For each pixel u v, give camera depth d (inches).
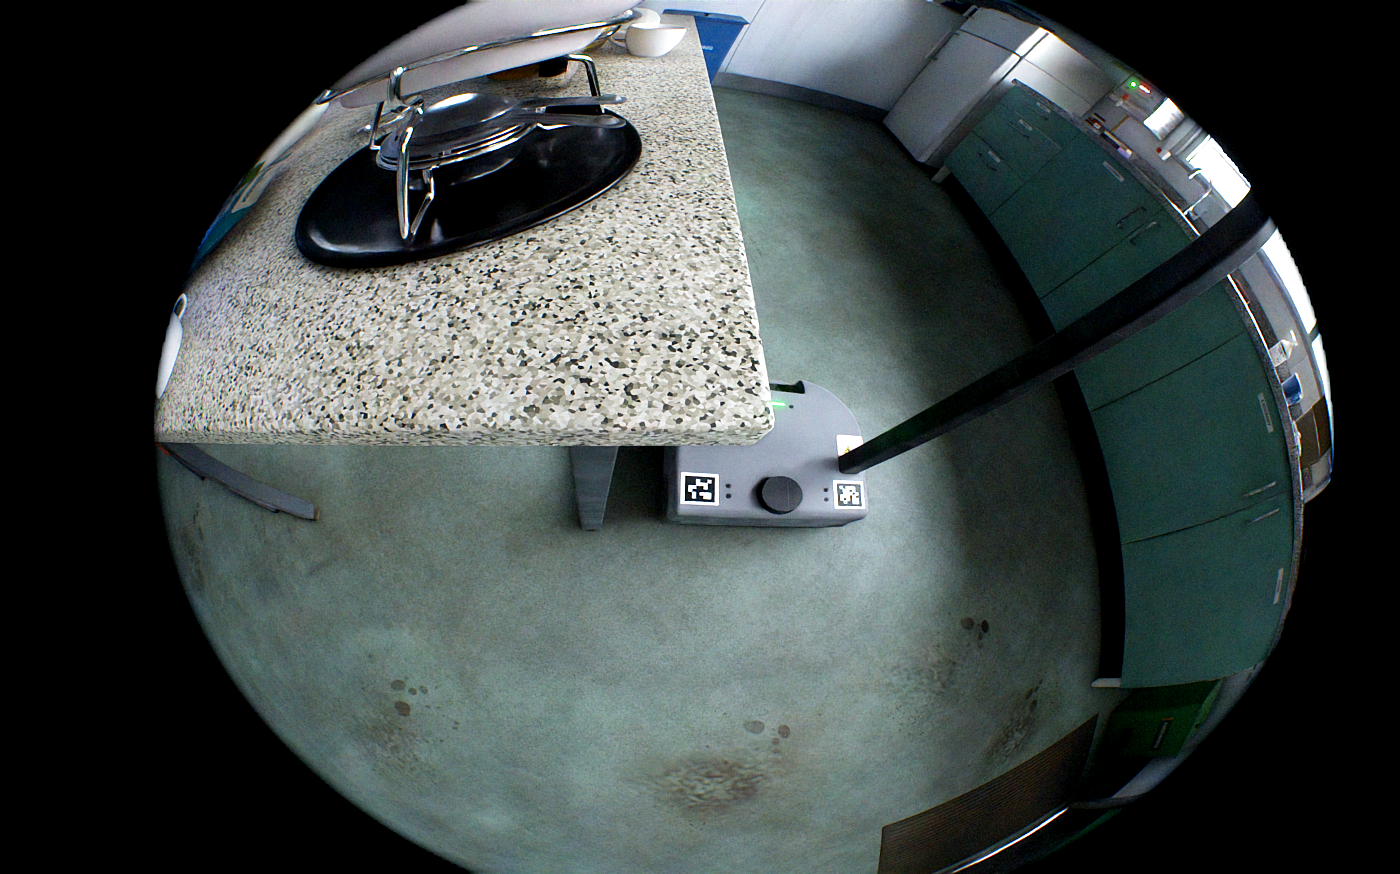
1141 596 36.98
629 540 33.72
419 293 6.38
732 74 65.71
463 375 6.16
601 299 7.31
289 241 5.66
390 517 28.43
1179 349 33.84
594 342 6.98
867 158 67.99
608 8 3.43
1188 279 9.20
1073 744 35.64
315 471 27.03
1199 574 29.26
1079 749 35.47
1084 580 45.41
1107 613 43.49
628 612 31.56
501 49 3.45
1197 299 29.58
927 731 33.12
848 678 33.75
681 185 9.03
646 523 34.59
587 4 2.94
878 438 29.35
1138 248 36.02
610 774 25.17
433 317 6.32
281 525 23.92
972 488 44.68
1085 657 41.35
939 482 43.67
